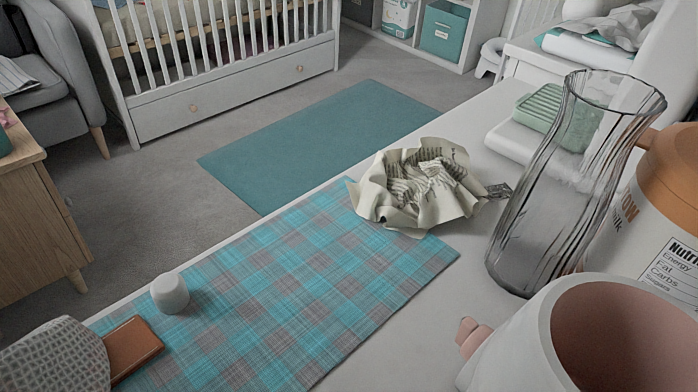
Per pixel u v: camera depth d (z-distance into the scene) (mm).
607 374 300
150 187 1770
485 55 2468
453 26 2539
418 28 2723
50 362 297
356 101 2325
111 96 1827
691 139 337
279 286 415
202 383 344
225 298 403
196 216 1661
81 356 319
